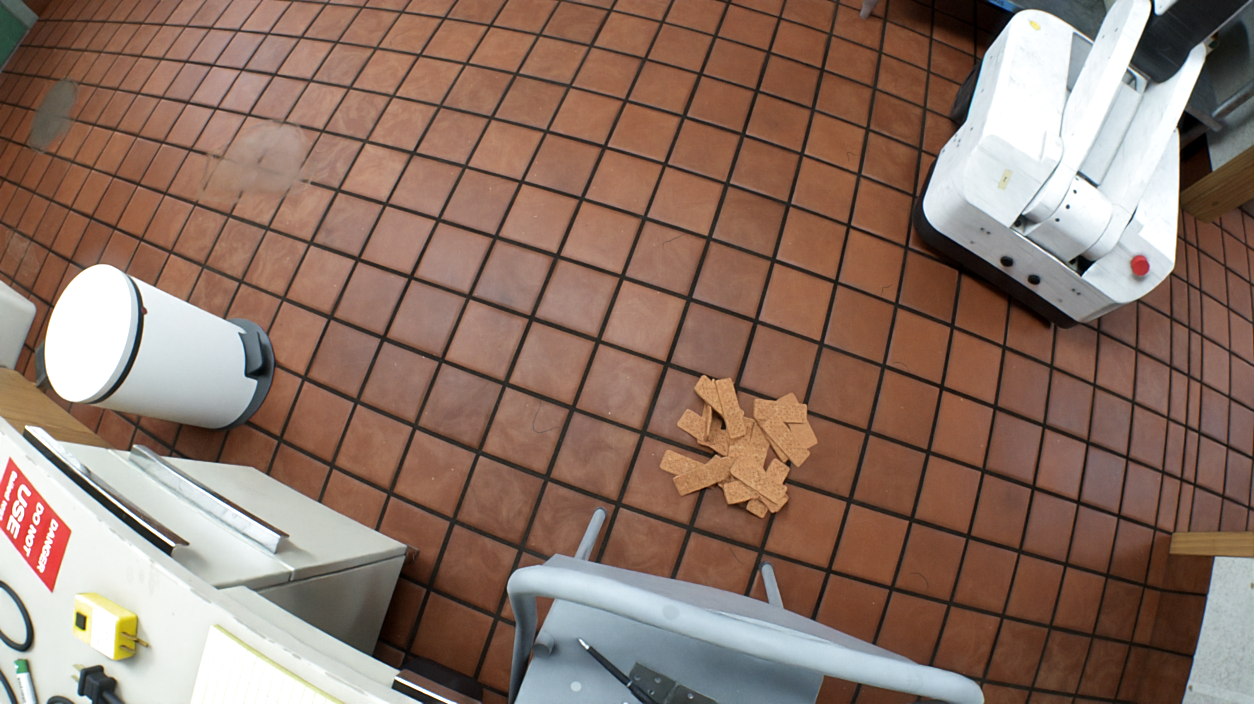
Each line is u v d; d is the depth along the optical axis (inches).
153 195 51.57
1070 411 45.08
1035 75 37.10
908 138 52.22
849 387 45.89
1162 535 41.67
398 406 45.63
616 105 52.89
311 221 50.10
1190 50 27.27
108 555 14.89
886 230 49.54
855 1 57.23
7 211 52.22
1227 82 43.37
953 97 53.80
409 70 54.61
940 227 44.32
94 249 50.07
